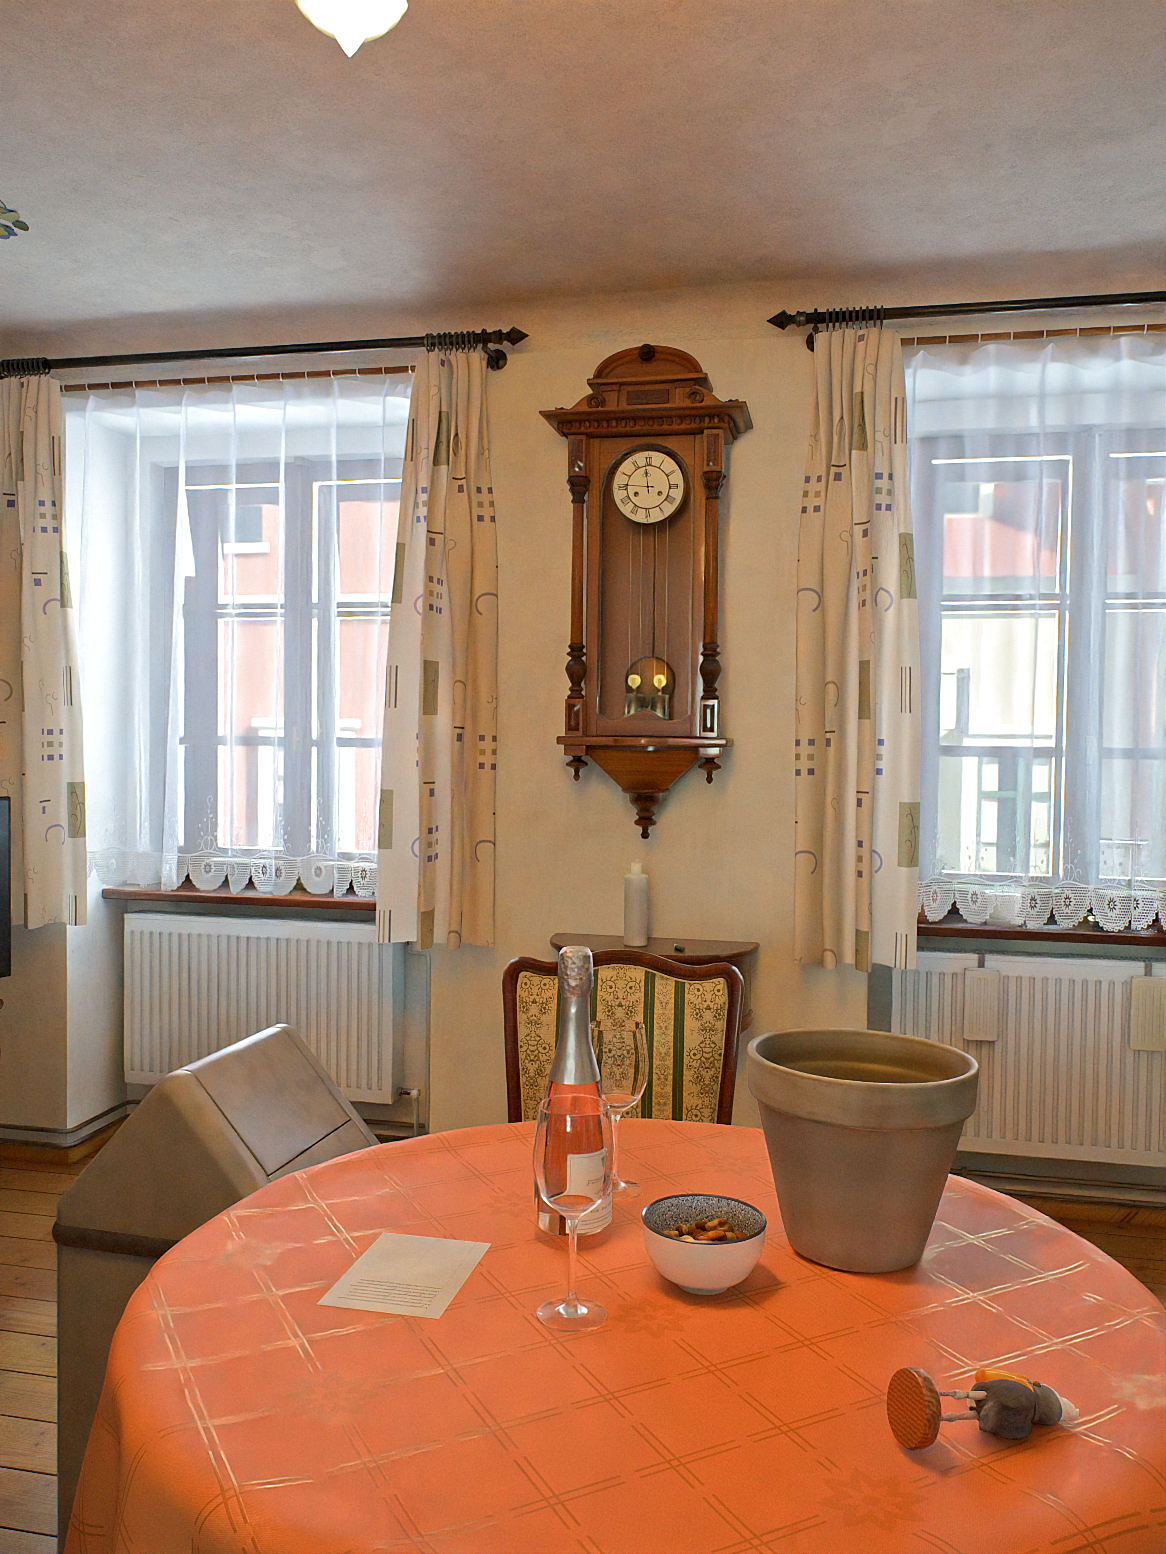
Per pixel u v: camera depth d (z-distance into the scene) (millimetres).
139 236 2810
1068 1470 929
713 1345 1125
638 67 2070
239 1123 1710
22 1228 3233
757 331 3202
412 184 2527
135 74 2114
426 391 3237
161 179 2518
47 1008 3719
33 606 3500
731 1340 1135
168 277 3062
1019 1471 933
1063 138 2300
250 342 3479
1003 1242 1364
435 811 3253
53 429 3496
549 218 2683
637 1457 949
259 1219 1401
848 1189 1253
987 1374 1018
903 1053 1431
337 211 2664
